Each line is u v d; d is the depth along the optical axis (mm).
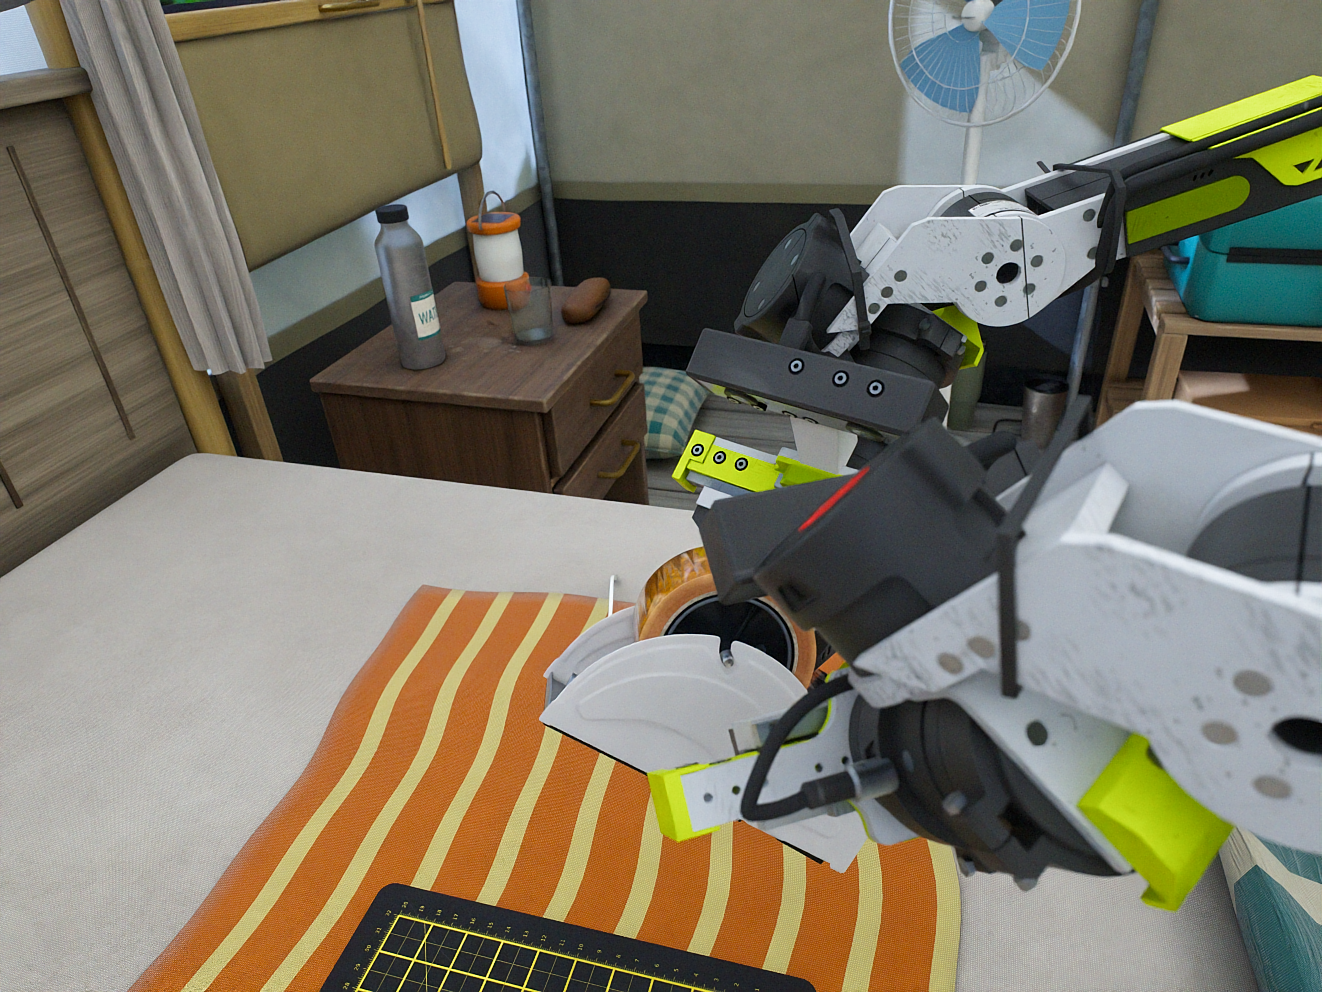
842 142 2136
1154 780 203
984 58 1661
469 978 558
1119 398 2061
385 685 790
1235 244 1543
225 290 1121
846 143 2134
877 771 267
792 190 2227
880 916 579
